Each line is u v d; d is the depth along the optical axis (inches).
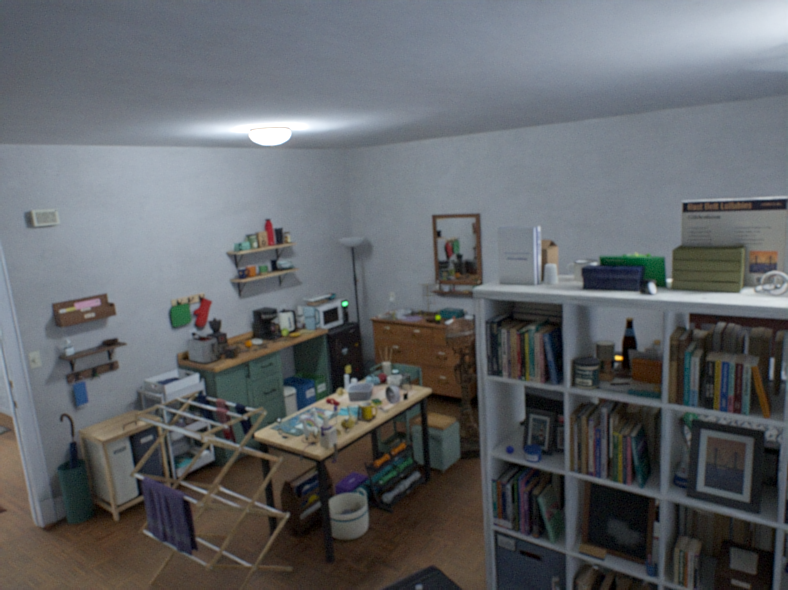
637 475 83.18
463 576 130.64
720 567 79.87
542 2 58.89
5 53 64.36
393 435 194.83
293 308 237.44
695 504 78.81
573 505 92.04
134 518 164.19
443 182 231.13
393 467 174.56
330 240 253.17
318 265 247.95
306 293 243.05
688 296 76.69
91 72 76.14
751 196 170.42
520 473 97.05
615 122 188.58
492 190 219.16
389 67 85.78
